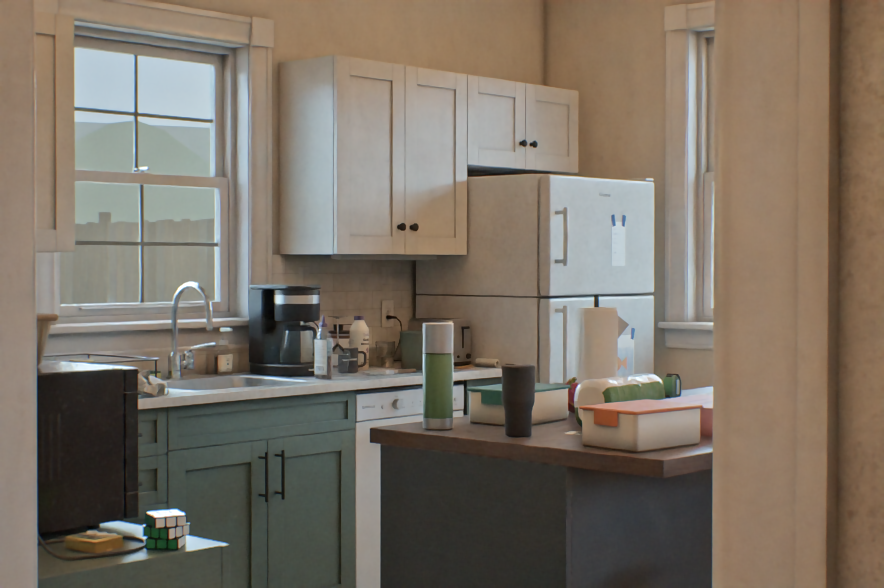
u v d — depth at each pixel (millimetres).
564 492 3293
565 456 3290
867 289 1090
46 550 2303
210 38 5451
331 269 5936
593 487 3367
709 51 6493
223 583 2453
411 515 3619
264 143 5648
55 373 2496
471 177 6070
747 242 1145
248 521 4848
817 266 1095
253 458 4850
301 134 5634
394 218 5743
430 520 3575
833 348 1102
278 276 5722
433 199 5924
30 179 2068
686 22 6416
